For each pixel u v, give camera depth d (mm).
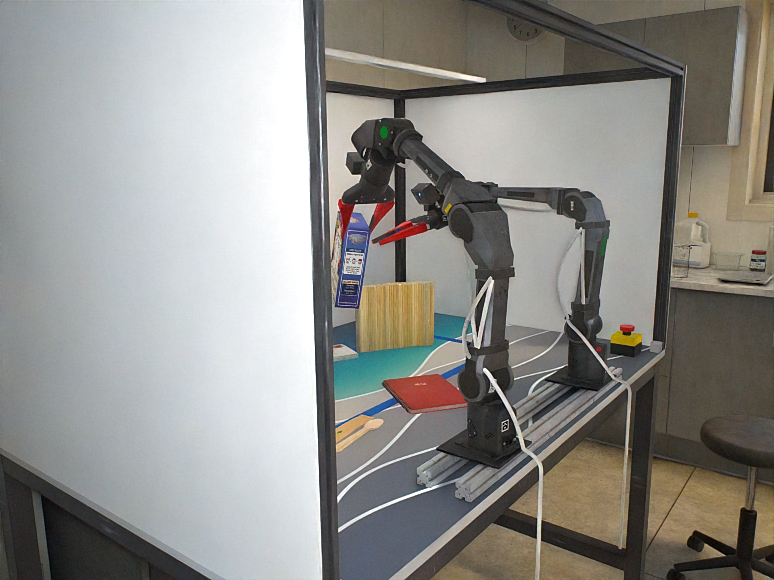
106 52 835
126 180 854
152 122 798
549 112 1994
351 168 1388
